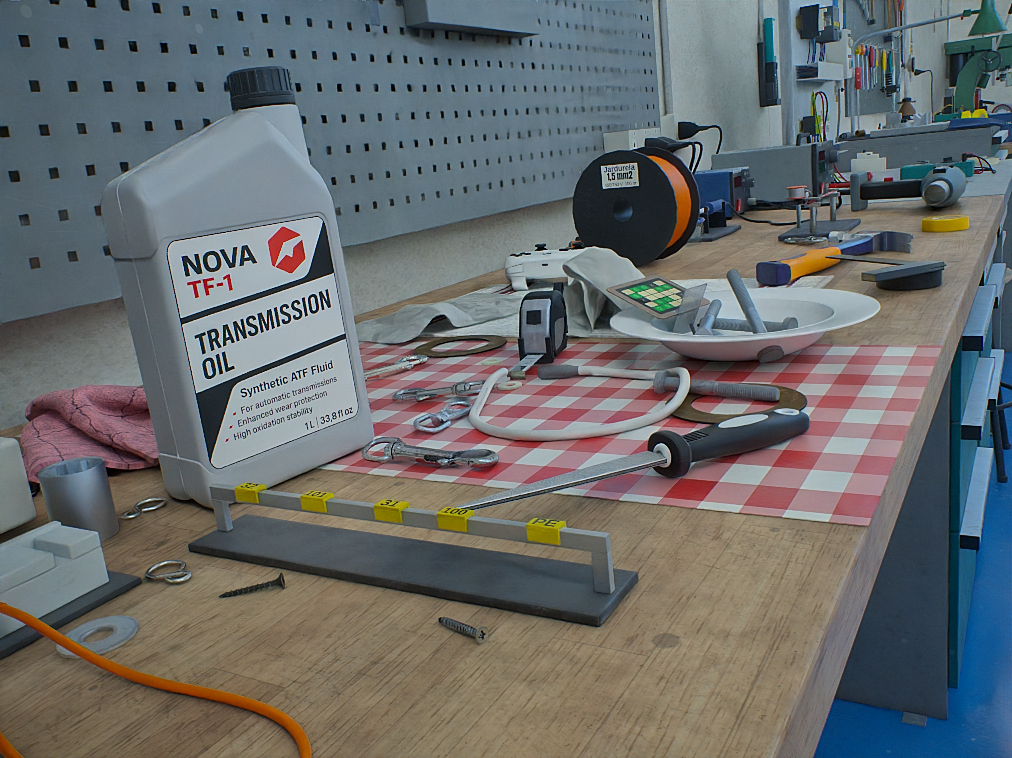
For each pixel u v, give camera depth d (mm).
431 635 385
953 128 3234
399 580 428
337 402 621
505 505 518
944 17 3955
